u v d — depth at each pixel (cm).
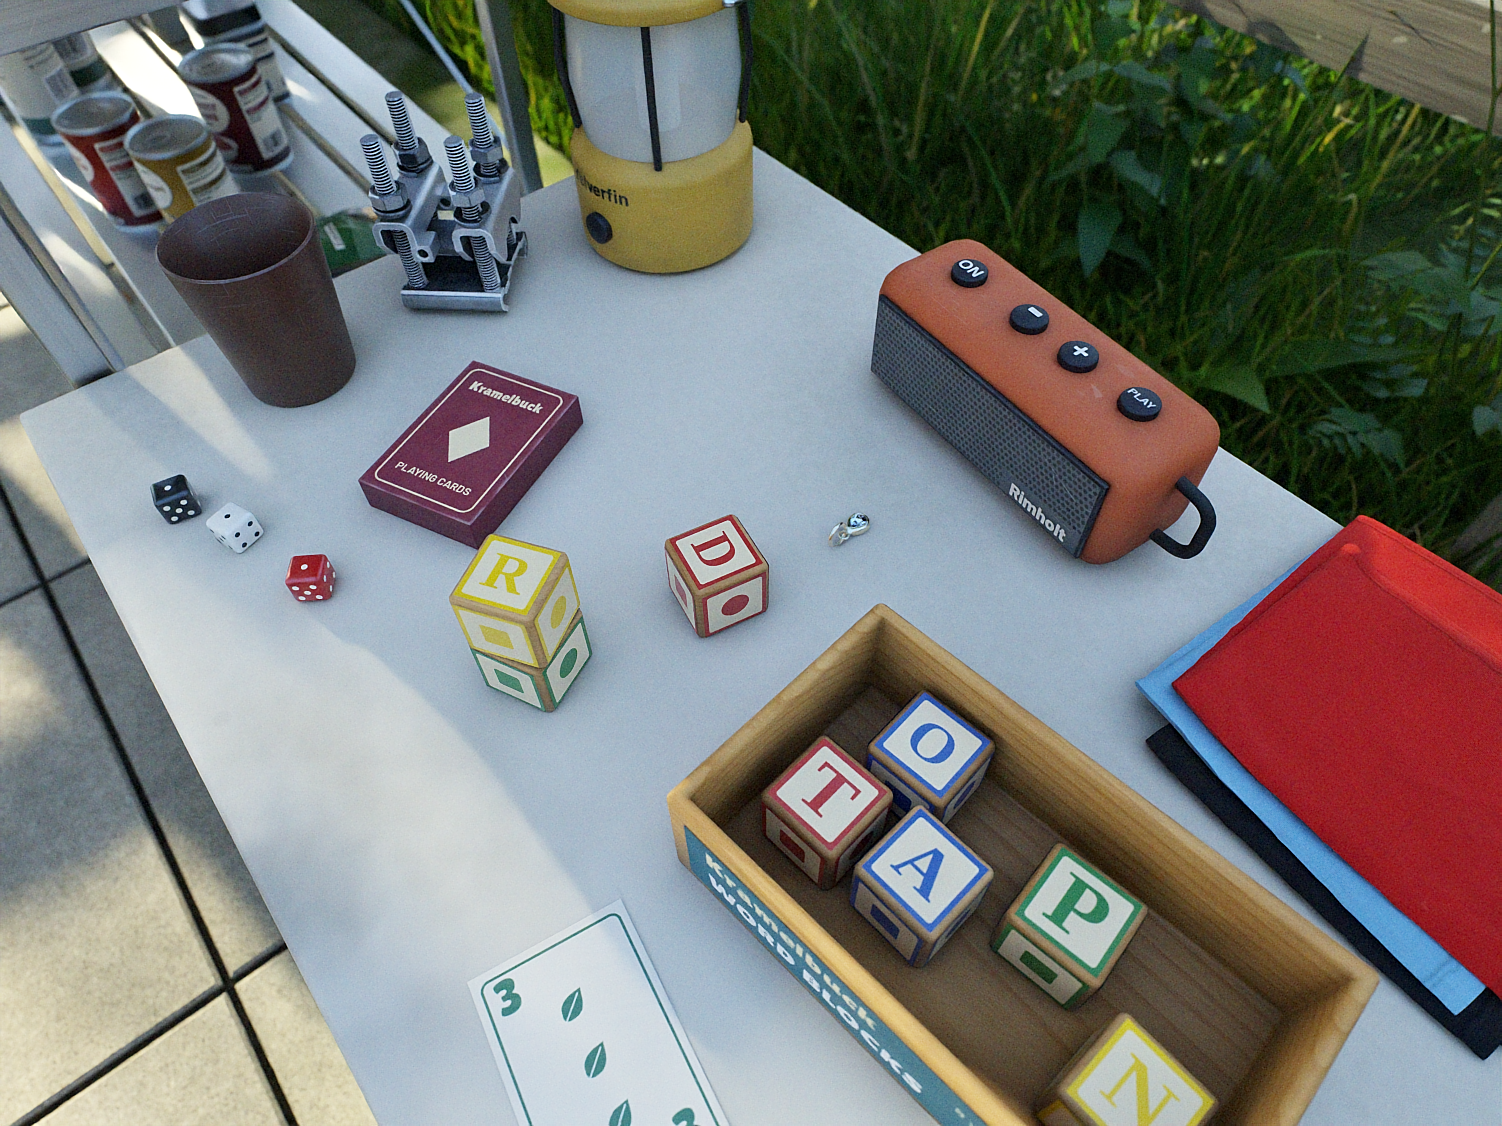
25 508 126.7
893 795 35.3
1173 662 39.5
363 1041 32.6
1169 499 40.9
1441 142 158.4
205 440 49.6
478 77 171.7
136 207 99.9
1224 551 44.4
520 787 38.0
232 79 99.9
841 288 56.3
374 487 45.1
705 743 39.0
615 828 36.9
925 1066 27.6
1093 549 42.1
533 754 38.8
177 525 46.3
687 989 33.4
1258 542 44.7
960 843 32.4
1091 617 42.4
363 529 45.9
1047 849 35.7
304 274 45.9
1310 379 119.3
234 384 52.1
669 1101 31.3
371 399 51.3
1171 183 126.4
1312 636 40.1
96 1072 86.9
